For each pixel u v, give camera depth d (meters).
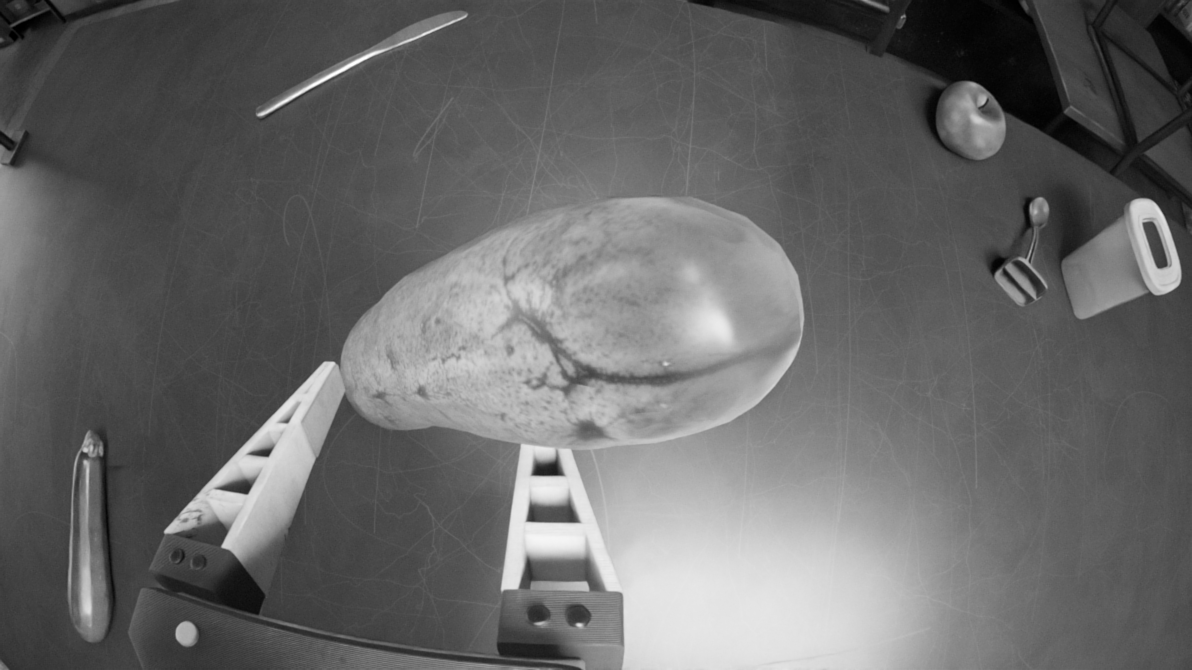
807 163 0.421
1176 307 0.375
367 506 0.363
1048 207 0.391
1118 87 0.576
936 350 0.378
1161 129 0.454
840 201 0.412
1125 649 0.280
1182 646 0.259
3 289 0.428
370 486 0.366
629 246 0.078
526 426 0.097
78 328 0.407
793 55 0.452
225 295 0.407
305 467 0.144
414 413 0.134
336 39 0.475
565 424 0.091
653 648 0.333
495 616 0.342
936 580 0.332
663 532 0.354
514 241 0.094
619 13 0.467
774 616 0.335
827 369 0.378
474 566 0.351
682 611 0.339
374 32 0.474
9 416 0.383
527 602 0.098
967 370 0.373
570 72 0.449
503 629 0.093
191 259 0.418
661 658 0.331
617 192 0.417
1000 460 0.352
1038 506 0.339
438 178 0.426
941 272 0.394
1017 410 0.362
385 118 0.444
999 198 0.412
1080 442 0.349
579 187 0.419
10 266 0.436
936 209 0.409
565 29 0.463
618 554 0.351
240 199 0.431
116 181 0.450
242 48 0.485
